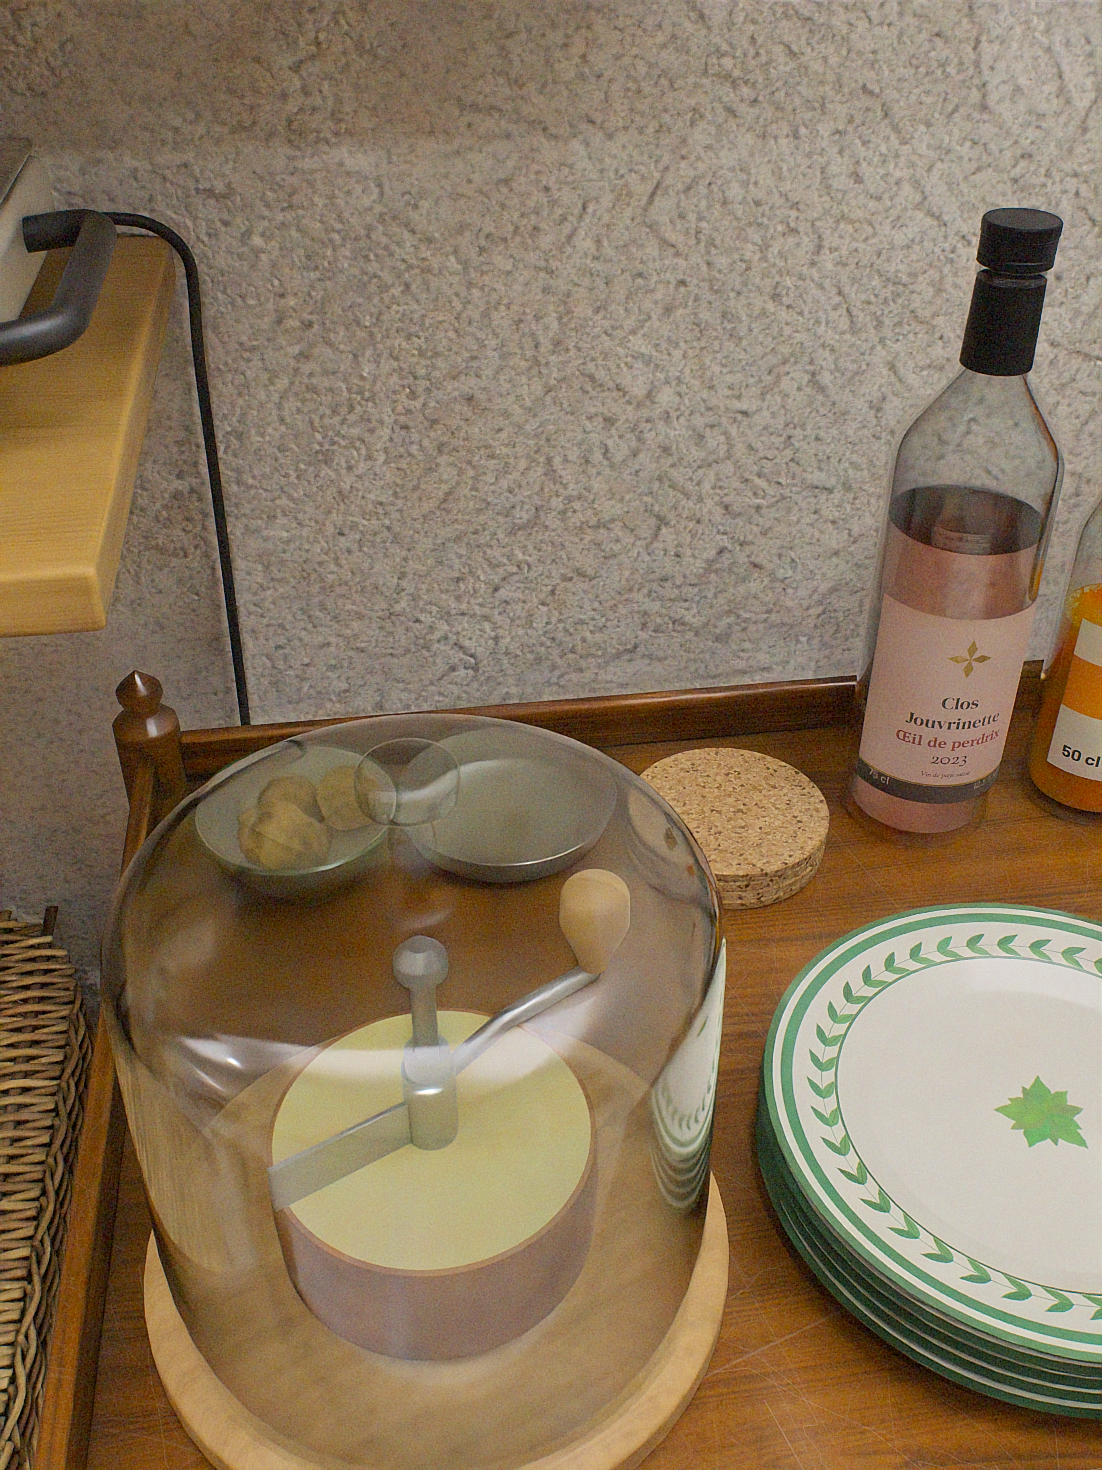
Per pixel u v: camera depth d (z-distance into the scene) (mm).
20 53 614
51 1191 671
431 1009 451
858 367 756
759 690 786
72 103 628
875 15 656
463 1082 505
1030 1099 542
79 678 794
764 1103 535
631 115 666
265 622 791
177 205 659
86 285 471
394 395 727
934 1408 485
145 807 701
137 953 637
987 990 588
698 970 653
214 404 715
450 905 688
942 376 766
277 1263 505
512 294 706
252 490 745
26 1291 625
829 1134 518
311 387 718
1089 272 744
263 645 799
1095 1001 581
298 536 764
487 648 822
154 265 627
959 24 664
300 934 671
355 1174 473
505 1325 468
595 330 723
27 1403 598
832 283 727
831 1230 491
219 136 644
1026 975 590
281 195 663
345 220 674
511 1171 474
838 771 775
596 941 471
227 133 644
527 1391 467
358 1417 459
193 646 793
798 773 734
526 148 667
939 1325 462
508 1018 478
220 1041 617
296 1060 580
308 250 679
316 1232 455
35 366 531
